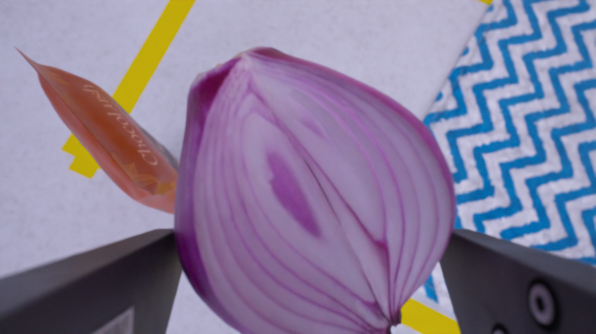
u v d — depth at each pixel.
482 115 0.381
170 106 0.366
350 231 0.102
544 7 0.411
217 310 0.086
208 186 0.086
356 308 0.101
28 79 0.362
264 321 0.086
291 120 0.098
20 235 0.333
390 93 0.384
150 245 0.087
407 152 0.087
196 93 0.096
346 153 0.094
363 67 0.388
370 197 0.095
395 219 0.094
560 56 0.401
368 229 0.099
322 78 0.091
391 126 0.087
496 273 0.078
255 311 0.085
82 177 0.346
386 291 0.103
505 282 0.075
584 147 0.381
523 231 0.360
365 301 0.103
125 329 0.074
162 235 0.097
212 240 0.083
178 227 0.089
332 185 0.100
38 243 0.333
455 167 0.368
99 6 0.381
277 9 0.394
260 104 0.098
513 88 0.390
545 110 0.387
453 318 0.343
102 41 0.374
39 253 0.331
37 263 0.329
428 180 0.087
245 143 0.093
